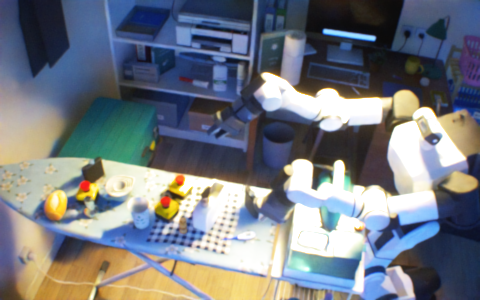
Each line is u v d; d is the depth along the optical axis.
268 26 2.777
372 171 2.996
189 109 3.236
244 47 2.780
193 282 2.608
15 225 2.206
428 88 2.759
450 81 3.041
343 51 2.959
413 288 2.284
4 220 2.102
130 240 1.718
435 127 1.463
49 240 2.588
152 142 2.597
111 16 2.814
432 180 1.484
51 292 2.497
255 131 2.975
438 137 1.441
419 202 1.433
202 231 1.765
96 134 2.390
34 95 2.194
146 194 1.876
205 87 3.109
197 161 3.268
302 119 3.579
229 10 2.797
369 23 2.780
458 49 2.909
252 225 1.798
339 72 2.794
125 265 2.656
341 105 1.699
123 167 1.972
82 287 2.536
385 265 1.996
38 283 2.495
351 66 2.869
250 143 3.053
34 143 2.271
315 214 1.669
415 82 2.794
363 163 2.995
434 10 2.801
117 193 1.788
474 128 1.565
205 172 3.200
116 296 2.514
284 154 3.151
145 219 1.722
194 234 1.753
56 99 2.416
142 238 1.727
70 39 2.441
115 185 1.828
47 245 2.572
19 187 1.859
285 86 1.622
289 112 3.557
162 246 1.708
